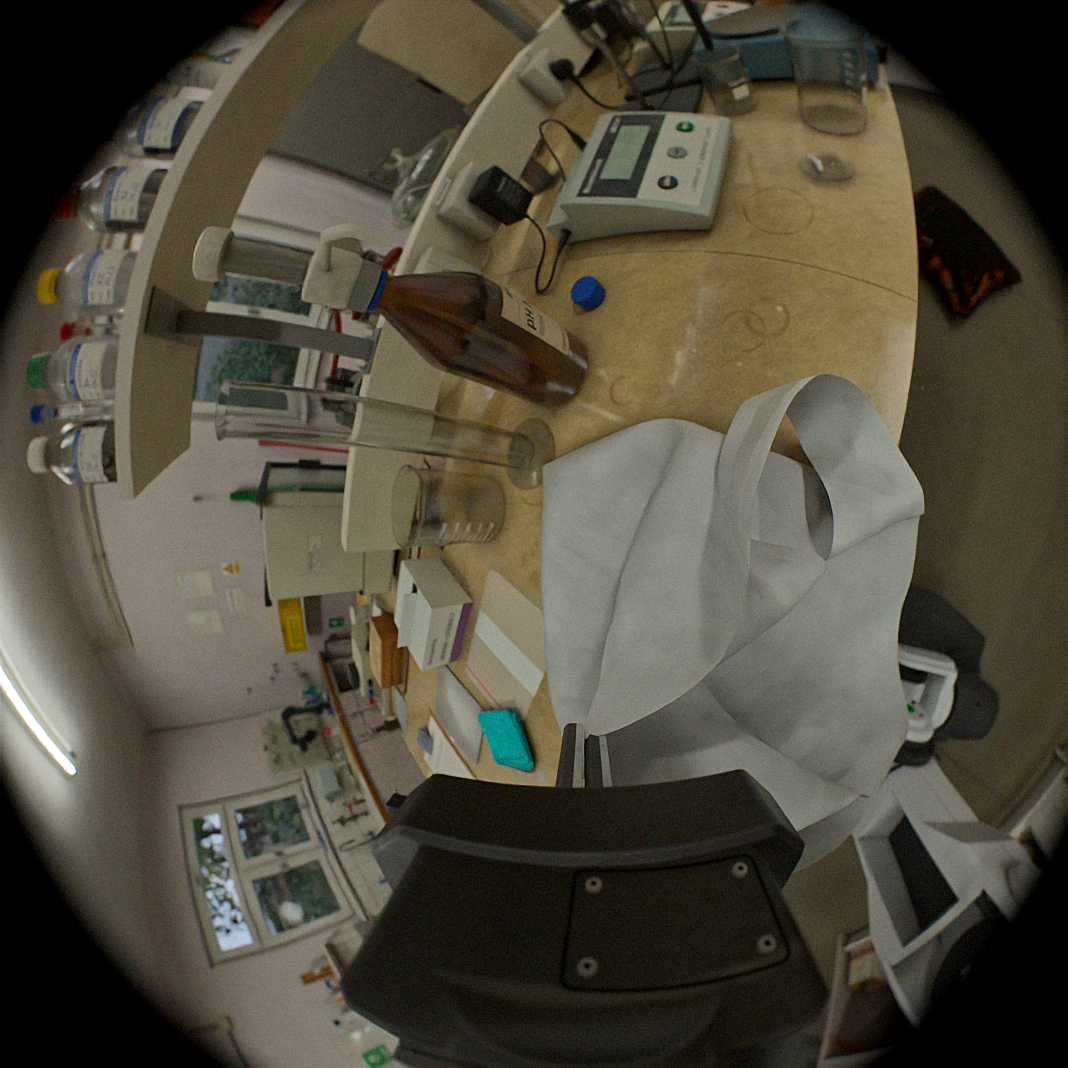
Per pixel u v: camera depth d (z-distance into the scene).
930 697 0.271
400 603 0.486
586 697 0.261
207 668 1.366
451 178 0.223
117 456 0.082
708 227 0.176
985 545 0.267
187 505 1.038
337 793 1.662
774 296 0.162
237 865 0.735
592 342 0.291
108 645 0.619
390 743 1.808
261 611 1.671
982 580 0.274
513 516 0.386
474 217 0.251
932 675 0.287
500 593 0.410
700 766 0.128
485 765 0.475
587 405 0.303
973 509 0.297
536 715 0.376
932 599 0.346
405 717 0.738
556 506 0.279
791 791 0.101
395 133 0.707
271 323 0.199
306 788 1.534
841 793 0.092
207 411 0.983
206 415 0.995
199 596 1.237
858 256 0.098
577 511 0.271
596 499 0.267
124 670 0.733
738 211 0.157
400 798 0.071
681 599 0.156
